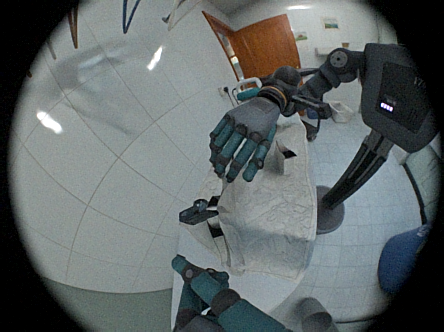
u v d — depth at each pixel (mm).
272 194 254
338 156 866
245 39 958
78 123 100
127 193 254
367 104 78
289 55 926
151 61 249
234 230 207
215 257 201
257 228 214
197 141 539
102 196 177
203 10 336
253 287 120
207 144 609
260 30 746
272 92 129
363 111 99
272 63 1168
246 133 127
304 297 253
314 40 556
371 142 146
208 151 619
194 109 503
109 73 135
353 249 275
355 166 258
